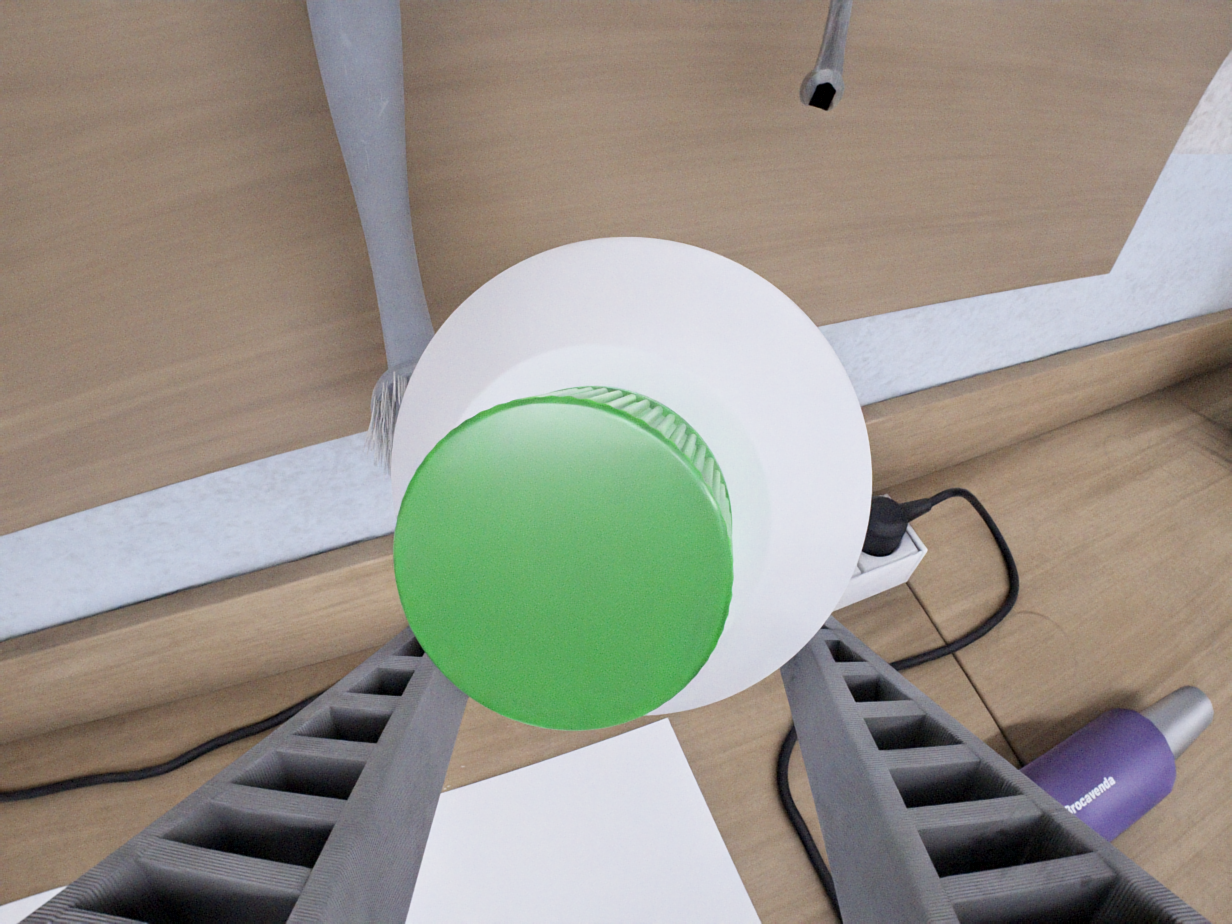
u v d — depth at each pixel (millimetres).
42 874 338
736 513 70
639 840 394
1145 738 363
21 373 221
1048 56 290
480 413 53
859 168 311
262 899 53
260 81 190
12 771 374
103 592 350
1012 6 261
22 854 343
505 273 86
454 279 280
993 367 536
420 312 249
